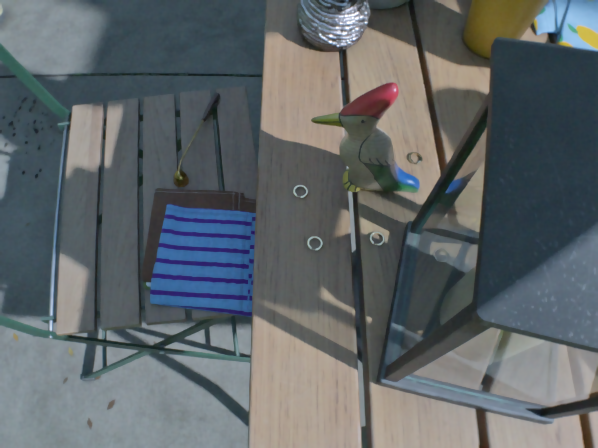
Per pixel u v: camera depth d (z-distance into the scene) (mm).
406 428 331
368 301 374
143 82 1424
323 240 396
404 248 382
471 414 337
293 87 472
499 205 176
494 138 194
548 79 189
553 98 183
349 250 394
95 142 774
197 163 764
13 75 1424
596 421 336
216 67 1464
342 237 399
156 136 785
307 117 455
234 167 764
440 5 548
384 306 373
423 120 462
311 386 342
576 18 541
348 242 397
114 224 707
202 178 752
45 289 1110
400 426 331
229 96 832
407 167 435
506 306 156
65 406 989
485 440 333
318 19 473
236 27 1554
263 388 340
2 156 1279
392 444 325
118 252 687
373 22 525
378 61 496
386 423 332
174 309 653
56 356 1038
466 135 276
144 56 1475
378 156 369
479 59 508
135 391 1016
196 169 759
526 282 154
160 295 649
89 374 991
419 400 340
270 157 432
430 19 534
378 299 375
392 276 385
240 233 693
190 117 807
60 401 993
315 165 430
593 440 329
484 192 186
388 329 353
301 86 473
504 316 157
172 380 1032
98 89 1405
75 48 1484
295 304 370
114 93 1399
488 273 165
